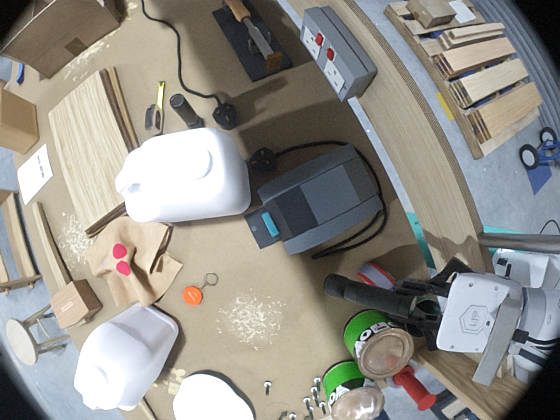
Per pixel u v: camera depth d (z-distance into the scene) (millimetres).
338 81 404
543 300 191
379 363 427
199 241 564
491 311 230
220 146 324
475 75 1291
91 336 338
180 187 317
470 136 1424
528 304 202
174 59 586
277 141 575
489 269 303
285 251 563
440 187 353
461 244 349
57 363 1404
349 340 495
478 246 307
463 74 1431
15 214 1380
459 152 1486
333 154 462
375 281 491
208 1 597
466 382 350
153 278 551
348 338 504
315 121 577
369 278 500
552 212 1465
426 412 1388
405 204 1469
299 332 553
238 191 369
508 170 1482
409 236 564
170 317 555
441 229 394
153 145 307
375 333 430
